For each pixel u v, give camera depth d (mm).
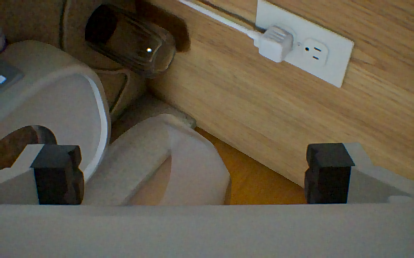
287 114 663
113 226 91
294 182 765
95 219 93
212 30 639
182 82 764
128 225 91
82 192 150
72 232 89
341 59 535
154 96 843
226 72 682
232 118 749
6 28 527
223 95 723
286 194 757
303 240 87
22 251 84
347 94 571
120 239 88
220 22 620
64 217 94
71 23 610
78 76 544
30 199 132
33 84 483
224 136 797
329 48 534
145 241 87
